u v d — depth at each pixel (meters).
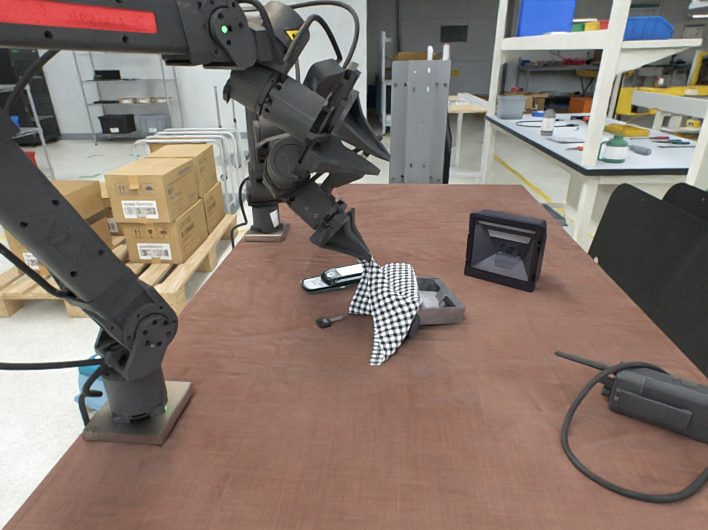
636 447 0.498
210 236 2.932
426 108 2.302
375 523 0.422
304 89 0.534
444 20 10.333
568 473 0.469
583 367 0.622
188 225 2.609
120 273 0.460
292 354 0.659
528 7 2.604
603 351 0.654
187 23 0.441
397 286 0.749
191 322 0.742
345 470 0.475
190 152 2.832
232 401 0.572
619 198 1.238
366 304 0.739
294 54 0.544
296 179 0.634
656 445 0.500
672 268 1.012
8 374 1.940
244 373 0.622
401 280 0.760
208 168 2.970
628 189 1.204
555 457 0.487
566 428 0.513
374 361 0.639
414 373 0.615
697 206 1.152
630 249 1.164
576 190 2.173
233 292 0.833
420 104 2.300
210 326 0.730
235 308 0.780
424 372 0.617
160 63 6.309
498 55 2.961
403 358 0.646
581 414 0.543
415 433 0.519
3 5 0.343
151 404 0.522
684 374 0.606
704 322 0.908
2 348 2.113
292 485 0.460
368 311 0.736
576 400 0.533
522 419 0.537
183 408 0.560
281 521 0.426
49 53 0.494
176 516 0.433
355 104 0.549
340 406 0.561
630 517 0.425
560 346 0.666
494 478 0.464
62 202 0.405
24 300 2.522
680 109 3.811
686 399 0.491
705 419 0.489
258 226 1.054
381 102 8.088
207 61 0.466
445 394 0.577
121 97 6.976
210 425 0.536
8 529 0.426
